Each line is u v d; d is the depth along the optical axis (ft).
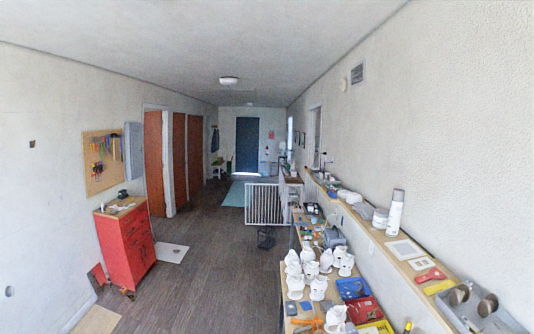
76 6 2.021
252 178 26.100
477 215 1.513
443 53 1.962
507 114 1.099
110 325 4.370
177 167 14.894
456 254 1.756
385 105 3.848
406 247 2.534
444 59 1.968
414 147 2.914
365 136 4.896
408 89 2.978
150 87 10.010
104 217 5.842
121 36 3.862
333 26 4.156
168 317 5.606
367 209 3.889
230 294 7.364
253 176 26.972
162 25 3.876
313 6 3.389
